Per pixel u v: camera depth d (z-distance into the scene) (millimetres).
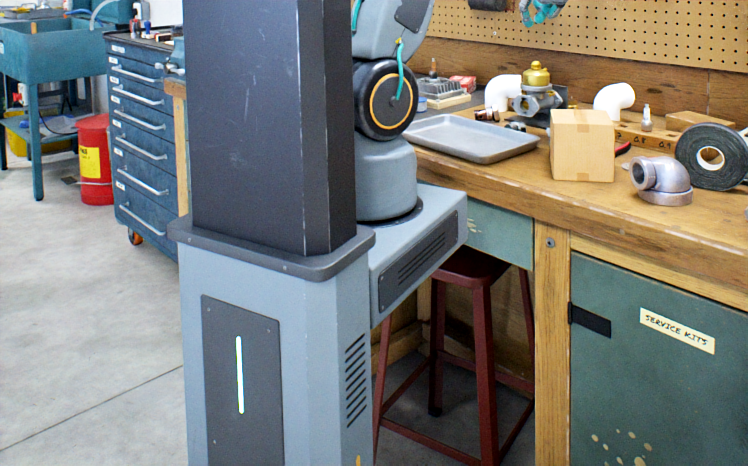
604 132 1167
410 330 2088
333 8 732
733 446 952
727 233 961
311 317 720
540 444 1204
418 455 1734
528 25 1466
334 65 737
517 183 1178
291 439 744
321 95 722
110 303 2512
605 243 1082
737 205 1061
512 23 1873
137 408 1933
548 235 1158
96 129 3431
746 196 1097
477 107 1729
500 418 1863
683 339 993
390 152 956
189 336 817
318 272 705
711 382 968
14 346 2250
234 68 762
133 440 1807
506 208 1222
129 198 2829
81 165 3506
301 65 714
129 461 1733
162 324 2364
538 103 1550
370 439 795
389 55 971
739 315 933
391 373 2068
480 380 1443
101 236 3103
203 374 810
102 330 2334
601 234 1054
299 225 732
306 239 731
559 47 1767
